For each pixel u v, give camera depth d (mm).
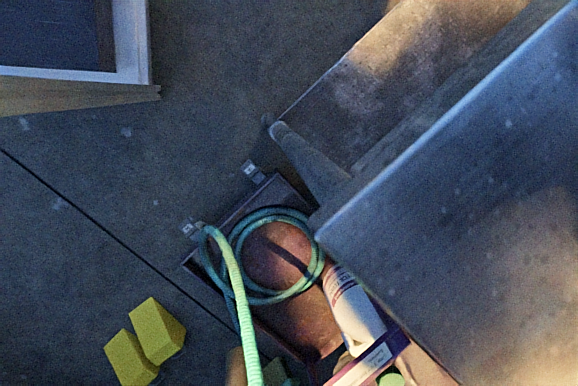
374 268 217
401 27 756
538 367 257
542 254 232
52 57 716
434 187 208
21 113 362
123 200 1058
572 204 225
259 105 1041
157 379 1234
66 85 452
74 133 992
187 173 1064
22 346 1134
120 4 795
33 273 1078
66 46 714
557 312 246
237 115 1040
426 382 596
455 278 227
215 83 1009
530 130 207
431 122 204
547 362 257
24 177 1004
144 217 1080
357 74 769
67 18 702
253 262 994
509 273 232
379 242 213
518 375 257
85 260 1090
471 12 768
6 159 986
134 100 739
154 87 907
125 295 1137
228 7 962
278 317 1051
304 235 994
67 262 1083
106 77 830
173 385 1249
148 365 1125
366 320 824
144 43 832
